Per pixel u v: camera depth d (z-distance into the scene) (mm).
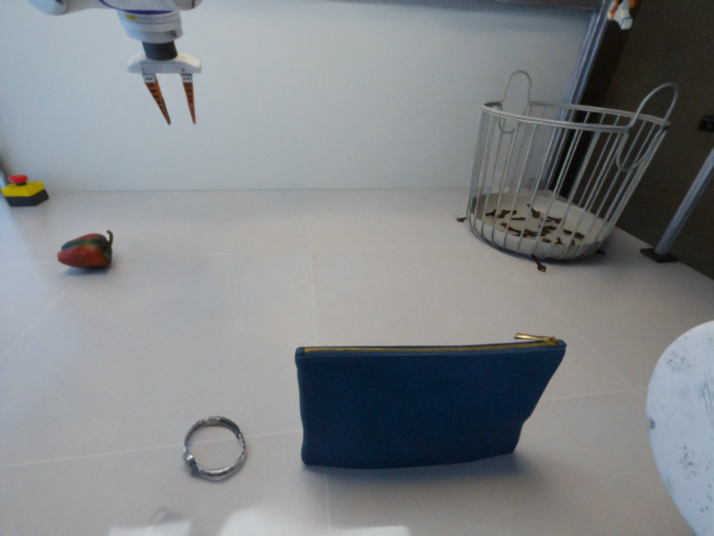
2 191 970
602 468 426
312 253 845
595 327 655
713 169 781
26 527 348
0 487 378
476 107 1178
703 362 231
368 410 345
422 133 1195
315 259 822
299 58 1019
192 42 958
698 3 1065
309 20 974
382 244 902
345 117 1127
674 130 1149
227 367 533
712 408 222
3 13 866
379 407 344
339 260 823
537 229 1013
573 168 1559
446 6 1009
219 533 351
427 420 357
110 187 1125
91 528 350
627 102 1312
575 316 681
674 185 1156
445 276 784
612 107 1376
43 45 911
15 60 918
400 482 401
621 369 567
